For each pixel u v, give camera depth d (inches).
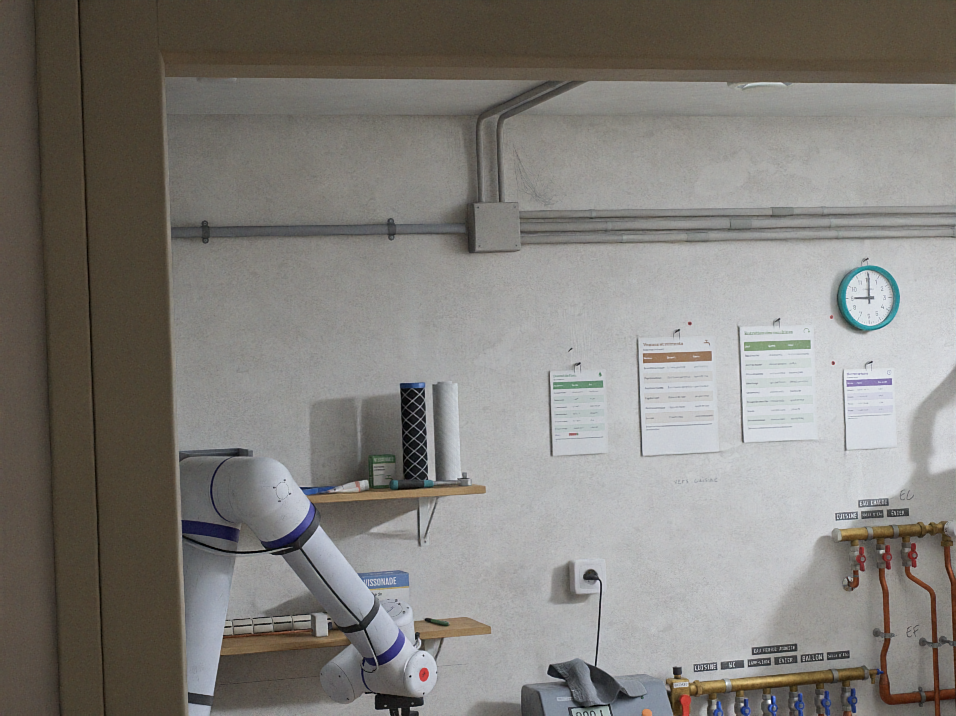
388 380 178.84
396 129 179.51
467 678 180.59
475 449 181.23
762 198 190.54
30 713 47.75
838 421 192.58
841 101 182.08
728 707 188.46
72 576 47.57
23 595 47.75
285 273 176.13
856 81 57.31
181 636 48.55
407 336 179.46
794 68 54.55
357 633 153.86
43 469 47.95
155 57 48.57
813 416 191.54
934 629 192.37
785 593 190.50
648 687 176.57
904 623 194.37
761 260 190.38
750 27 53.49
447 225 179.56
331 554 150.61
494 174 182.29
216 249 174.29
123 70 48.33
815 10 54.10
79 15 48.06
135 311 48.31
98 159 48.10
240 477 145.85
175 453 48.61
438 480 175.94
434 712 179.58
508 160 182.73
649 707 175.30
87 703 47.63
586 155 185.09
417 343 179.74
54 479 47.50
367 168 178.61
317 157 177.22
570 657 183.68
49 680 47.90
